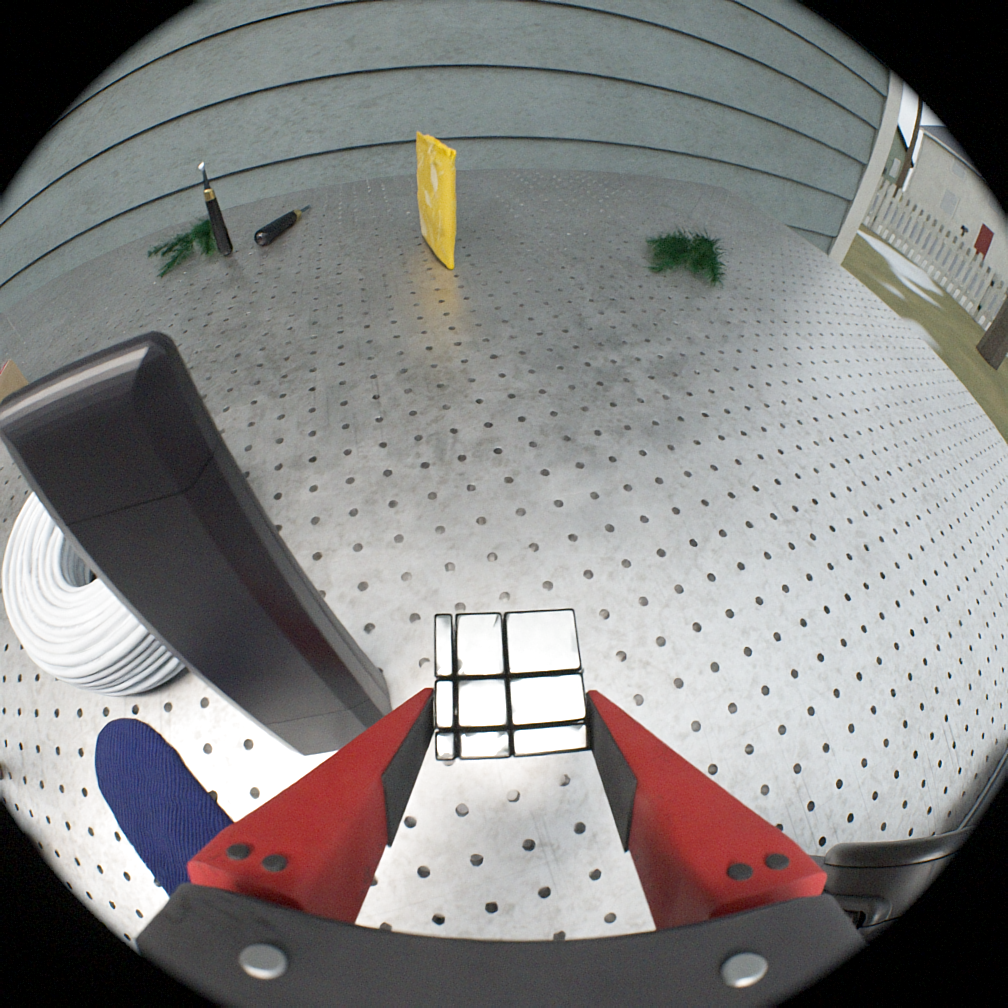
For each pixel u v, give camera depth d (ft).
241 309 1.271
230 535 0.269
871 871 0.216
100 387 0.174
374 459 0.917
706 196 2.384
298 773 0.561
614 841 0.527
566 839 0.530
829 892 0.246
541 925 0.450
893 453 1.044
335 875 0.189
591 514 0.864
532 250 1.549
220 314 1.258
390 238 1.585
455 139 2.391
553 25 1.775
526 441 0.965
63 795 0.432
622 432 0.998
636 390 1.089
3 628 0.587
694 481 0.926
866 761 0.567
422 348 1.145
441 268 1.426
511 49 1.888
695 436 1.007
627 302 1.355
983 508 0.948
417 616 0.746
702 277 1.504
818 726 0.617
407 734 0.390
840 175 2.978
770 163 2.859
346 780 0.279
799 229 3.592
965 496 0.971
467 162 2.544
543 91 2.198
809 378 1.209
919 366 1.414
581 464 0.944
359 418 0.985
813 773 0.567
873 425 1.110
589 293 1.370
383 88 1.955
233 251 1.571
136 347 0.177
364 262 1.452
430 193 1.264
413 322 1.218
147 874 0.402
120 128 1.395
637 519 0.862
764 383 1.162
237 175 2.104
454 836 0.529
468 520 0.843
